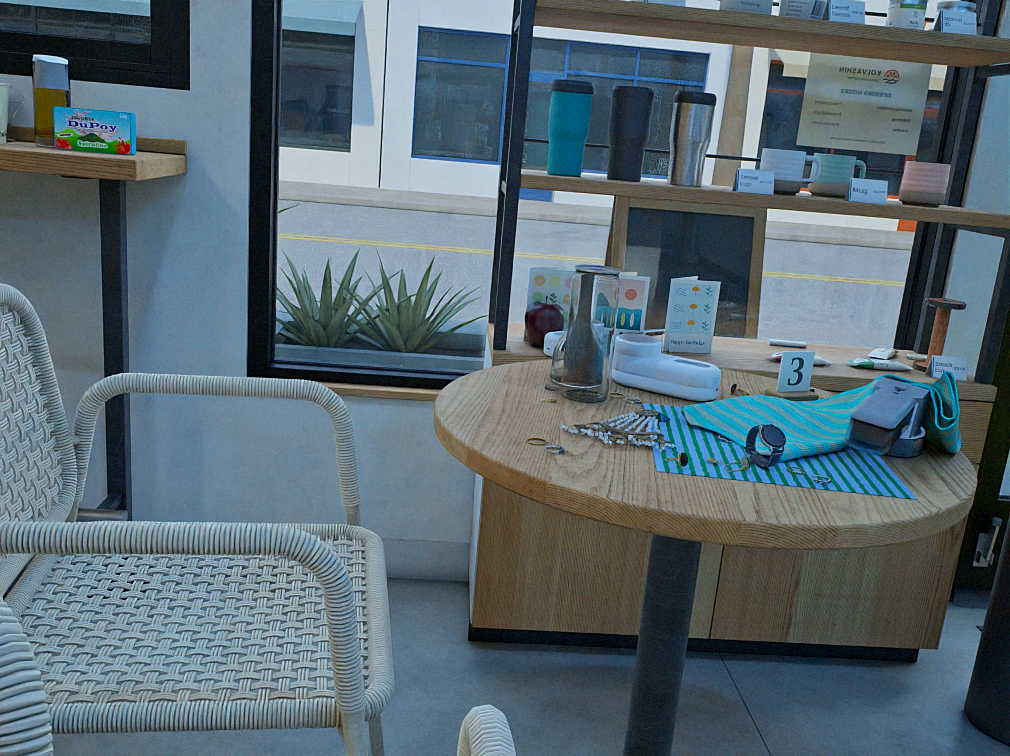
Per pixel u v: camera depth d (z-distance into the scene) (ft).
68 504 4.318
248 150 6.546
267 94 6.505
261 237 6.756
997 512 7.847
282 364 7.111
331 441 7.114
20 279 6.677
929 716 6.165
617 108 5.902
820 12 5.729
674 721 3.856
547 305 5.952
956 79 6.866
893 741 5.861
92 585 4.020
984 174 6.854
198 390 4.487
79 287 6.714
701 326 6.283
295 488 7.197
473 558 6.565
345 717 3.111
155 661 3.516
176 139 6.487
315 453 7.132
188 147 6.505
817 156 6.206
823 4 5.715
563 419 3.443
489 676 6.184
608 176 6.055
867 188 5.852
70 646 3.553
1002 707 5.905
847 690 6.387
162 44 6.552
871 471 3.148
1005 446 7.694
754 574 6.321
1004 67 6.120
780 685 6.377
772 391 3.888
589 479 2.851
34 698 1.458
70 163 5.398
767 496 2.838
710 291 6.228
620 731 5.723
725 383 4.201
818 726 5.949
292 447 7.110
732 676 6.436
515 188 5.643
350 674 3.054
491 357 6.000
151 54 6.565
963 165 6.607
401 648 6.425
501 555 6.184
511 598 6.269
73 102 6.389
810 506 2.786
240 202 6.620
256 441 7.082
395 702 5.816
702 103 5.848
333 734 5.461
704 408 3.534
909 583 6.403
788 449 3.185
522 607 6.291
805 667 6.632
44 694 1.481
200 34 6.321
